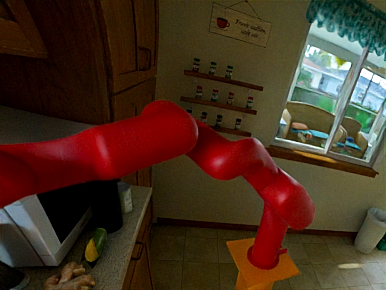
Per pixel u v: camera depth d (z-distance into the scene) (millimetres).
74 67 656
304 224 666
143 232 1025
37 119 651
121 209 800
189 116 353
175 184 1867
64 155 298
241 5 1218
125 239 731
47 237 503
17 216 441
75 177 317
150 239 1862
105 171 293
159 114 323
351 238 2904
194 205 2048
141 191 965
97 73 681
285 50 1464
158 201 1912
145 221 1056
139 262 961
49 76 655
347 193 2471
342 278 2267
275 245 781
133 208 864
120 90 836
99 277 585
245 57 1427
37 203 466
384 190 2602
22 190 245
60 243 553
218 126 1618
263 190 578
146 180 1512
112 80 724
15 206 428
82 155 299
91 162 300
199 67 1382
